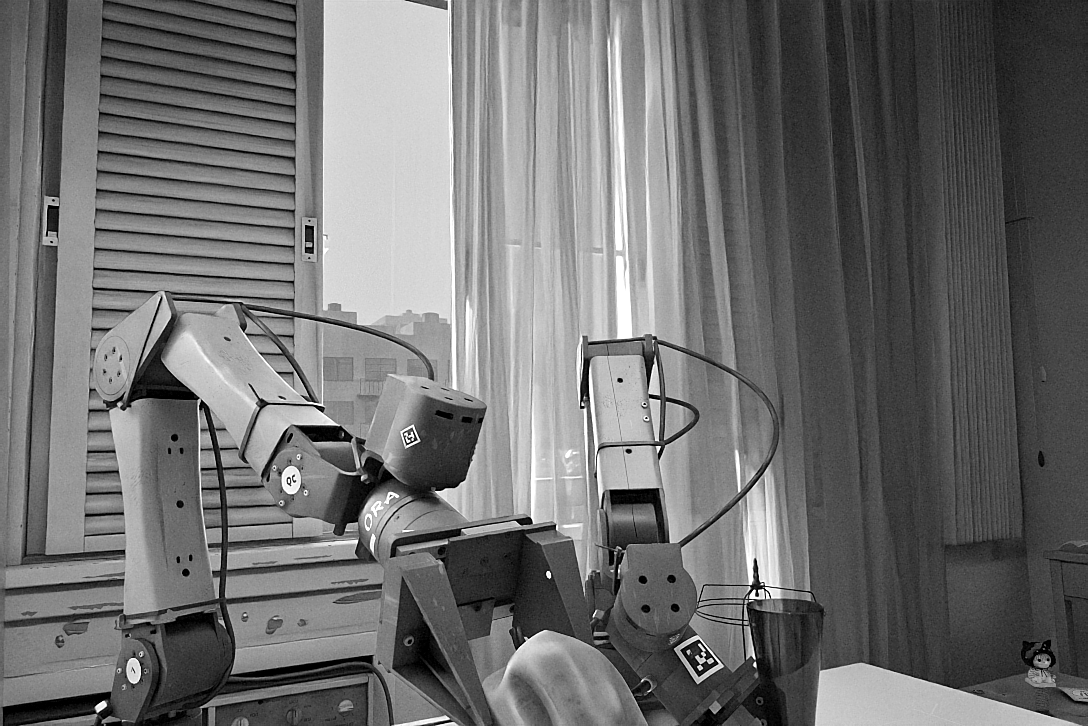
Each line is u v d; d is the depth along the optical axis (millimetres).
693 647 659
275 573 1551
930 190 2425
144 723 664
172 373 676
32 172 1457
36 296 1493
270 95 1683
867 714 969
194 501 710
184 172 1591
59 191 1520
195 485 720
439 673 437
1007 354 2503
